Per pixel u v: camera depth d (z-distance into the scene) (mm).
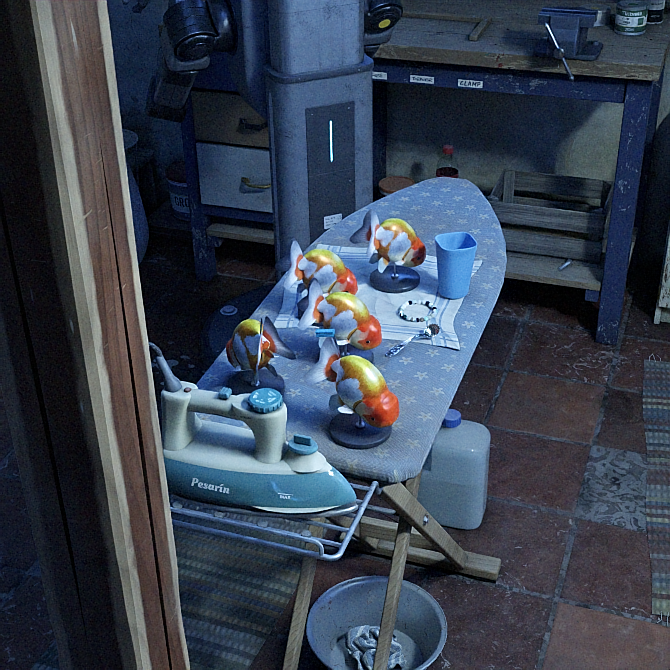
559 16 2861
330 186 2600
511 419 3079
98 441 948
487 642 2393
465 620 2448
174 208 4091
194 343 3452
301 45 2422
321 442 1552
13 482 2890
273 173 2602
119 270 919
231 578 2568
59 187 824
